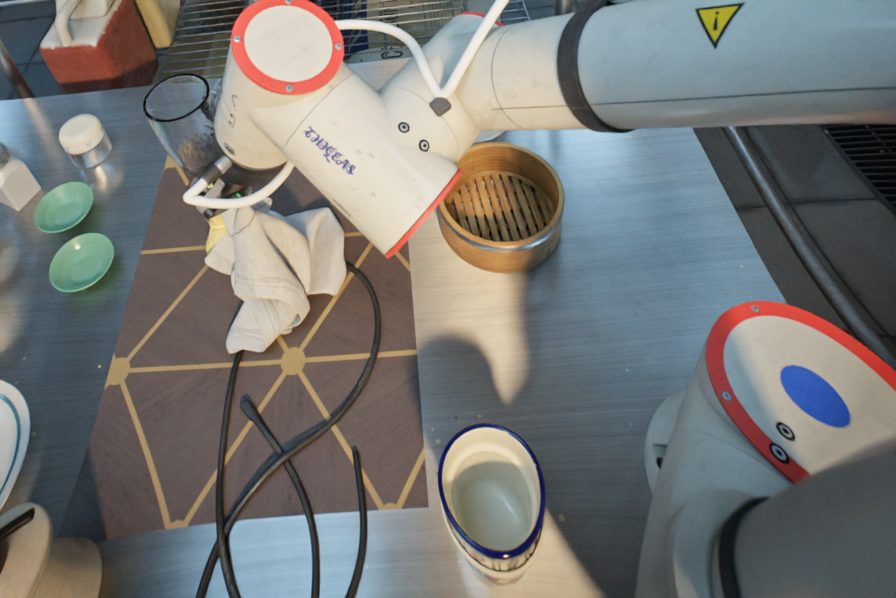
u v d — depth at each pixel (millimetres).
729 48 310
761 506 329
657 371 653
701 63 321
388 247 427
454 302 742
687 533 377
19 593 500
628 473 592
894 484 239
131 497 628
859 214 1588
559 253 772
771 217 1607
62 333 770
